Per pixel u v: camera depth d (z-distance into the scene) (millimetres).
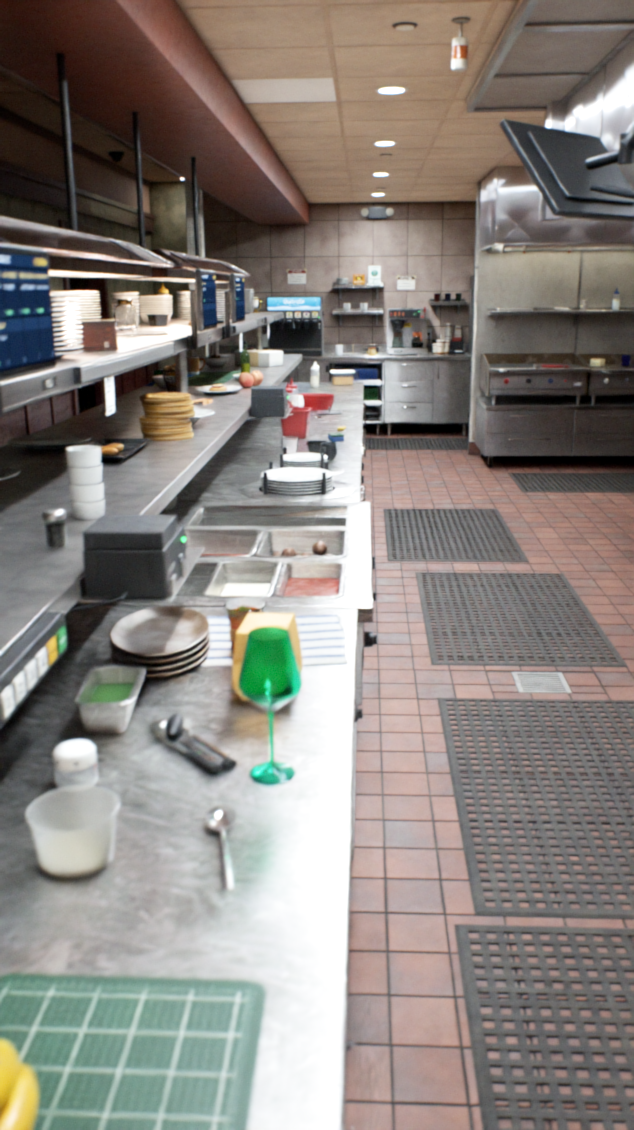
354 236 11238
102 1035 954
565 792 3207
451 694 4004
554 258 9255
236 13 3525
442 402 10968
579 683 4105
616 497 7757
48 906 1161
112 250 3025
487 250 9236
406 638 4653
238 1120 855
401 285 11360
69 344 2295
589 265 9257
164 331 3806
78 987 1020
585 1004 2255
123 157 9444
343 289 11408
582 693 4004
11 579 1707
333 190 9750
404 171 8242
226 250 11353
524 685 4090
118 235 10205
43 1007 992
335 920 1131
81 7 2634
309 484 3526
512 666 4296
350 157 7351
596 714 3793
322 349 11212
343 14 3548
